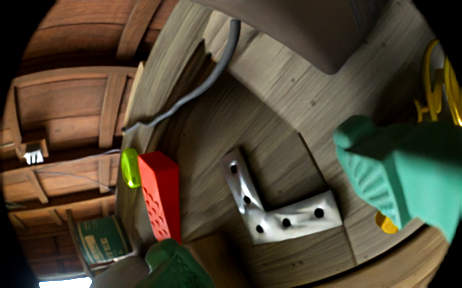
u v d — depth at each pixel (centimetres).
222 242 12.2
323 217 8.0
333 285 7.8
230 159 11.7
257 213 10.7
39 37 20.7
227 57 9.8
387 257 5.7
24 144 40.6
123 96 82.9
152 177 15.4
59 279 75.3
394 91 5.3
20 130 37.3
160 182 15.3
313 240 8.8
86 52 48.7
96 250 33.4
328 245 8.2
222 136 12.5
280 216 9.7
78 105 65.7
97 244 34.3
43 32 21.0
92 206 144.4
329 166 8.1
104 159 103.8
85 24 37.1
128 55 61.8
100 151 94.9
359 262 6.8
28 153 42.9
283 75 9.0
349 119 5.7
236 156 11.3
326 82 7.6
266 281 11.3
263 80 9.9
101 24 43.0
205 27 12.5
